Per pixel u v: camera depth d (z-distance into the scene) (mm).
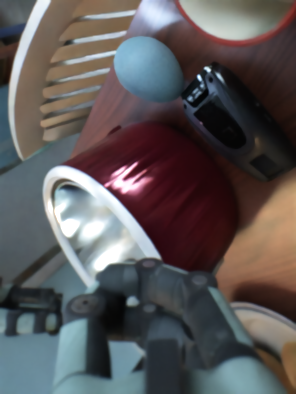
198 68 327
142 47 308
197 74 330
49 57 446
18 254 1138
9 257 1123
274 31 160
